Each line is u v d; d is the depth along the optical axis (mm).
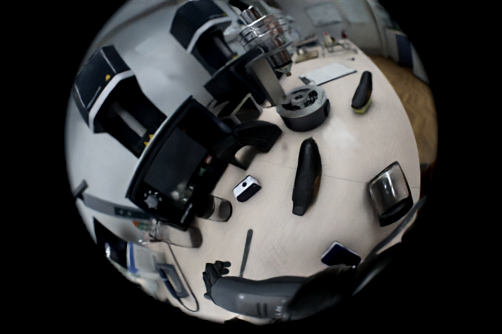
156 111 354
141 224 310
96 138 203
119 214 160
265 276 89
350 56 314
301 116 209
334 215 113
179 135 259
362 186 109
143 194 182
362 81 145
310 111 199
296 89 279
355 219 87
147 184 194
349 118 191
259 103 493
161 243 249
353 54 308
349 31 1109
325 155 186
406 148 63
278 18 100
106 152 269
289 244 120
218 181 319
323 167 175
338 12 833
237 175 291
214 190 302
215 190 300
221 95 537
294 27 1685
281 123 321
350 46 364
